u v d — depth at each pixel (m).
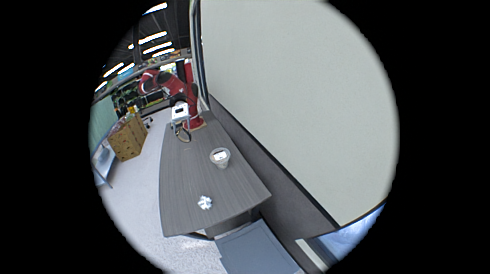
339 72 0.149
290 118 0.335
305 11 0.125
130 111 2.150
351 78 0.130
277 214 0.630
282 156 0.433
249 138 0.672
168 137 0.896
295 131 0.332
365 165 0.140
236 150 0.746
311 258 0.341
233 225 0.765
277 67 0.302
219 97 1.016
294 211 0.438
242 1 0.253
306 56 0.202
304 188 0.349
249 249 0.378
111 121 1.373
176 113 0.499
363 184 0.142
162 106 3.787
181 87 0.547
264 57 0.332
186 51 3.395
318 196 0.292
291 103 0.310
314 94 0.229
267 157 0.543
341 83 0.155
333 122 0.205
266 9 0.206
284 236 0.623
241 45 0.416
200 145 0.797
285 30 0.208
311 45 0.174
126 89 2.898
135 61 2.867
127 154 1.579
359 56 0.091
